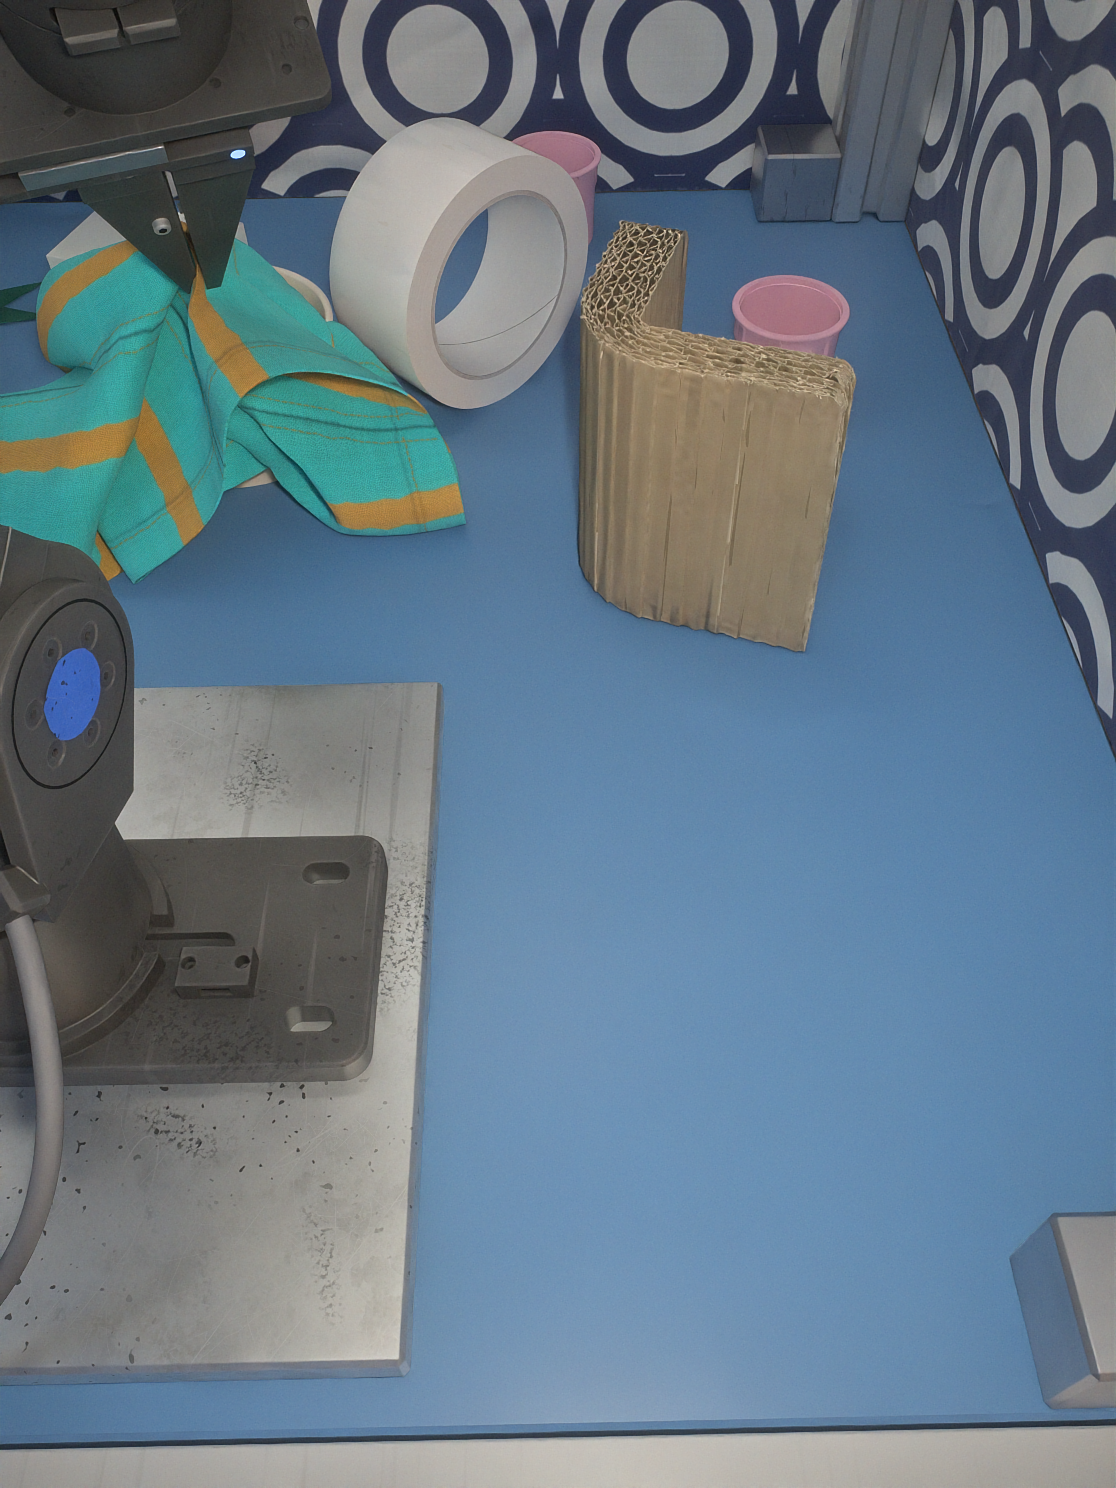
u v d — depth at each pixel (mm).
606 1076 342
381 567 475
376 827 380
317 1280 295
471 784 408
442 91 619
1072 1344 272
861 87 583
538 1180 324
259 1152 315
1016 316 492
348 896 353
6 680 240
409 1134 318
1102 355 417
